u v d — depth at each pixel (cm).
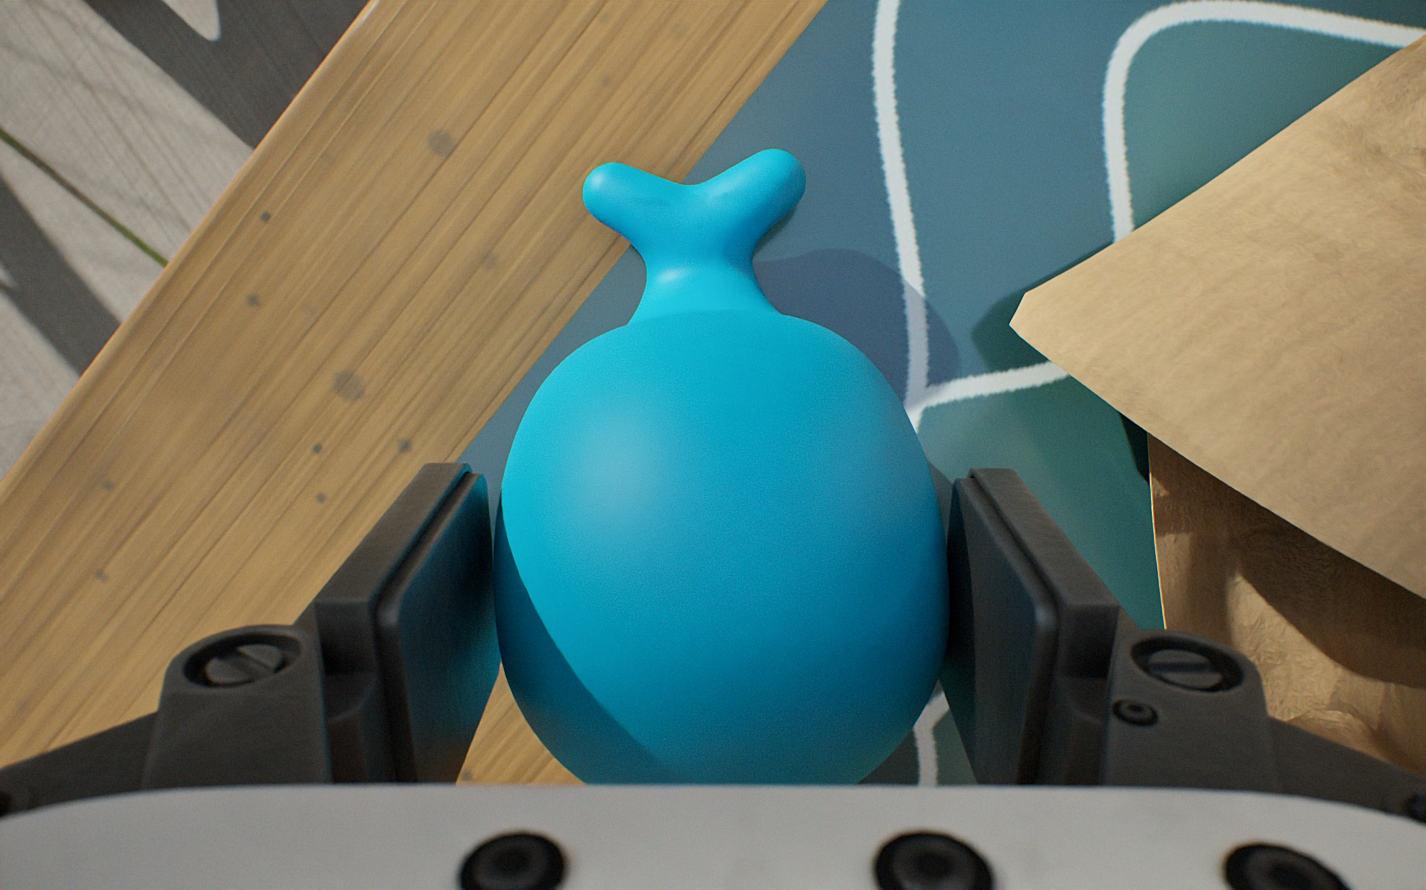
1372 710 16.0
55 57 101.8
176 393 16.9
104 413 16.9
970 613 11.8
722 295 15.0
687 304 14.8
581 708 10.8
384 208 16.6
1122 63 16.6
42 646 17.2
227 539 17.1
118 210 103.5
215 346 16.8
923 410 17.1
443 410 17.0
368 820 5.5
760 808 5.7
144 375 16.8
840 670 10.5
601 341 12.6
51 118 102.4
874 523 10.9
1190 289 14.7
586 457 11.0
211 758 7.1
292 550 17.2
